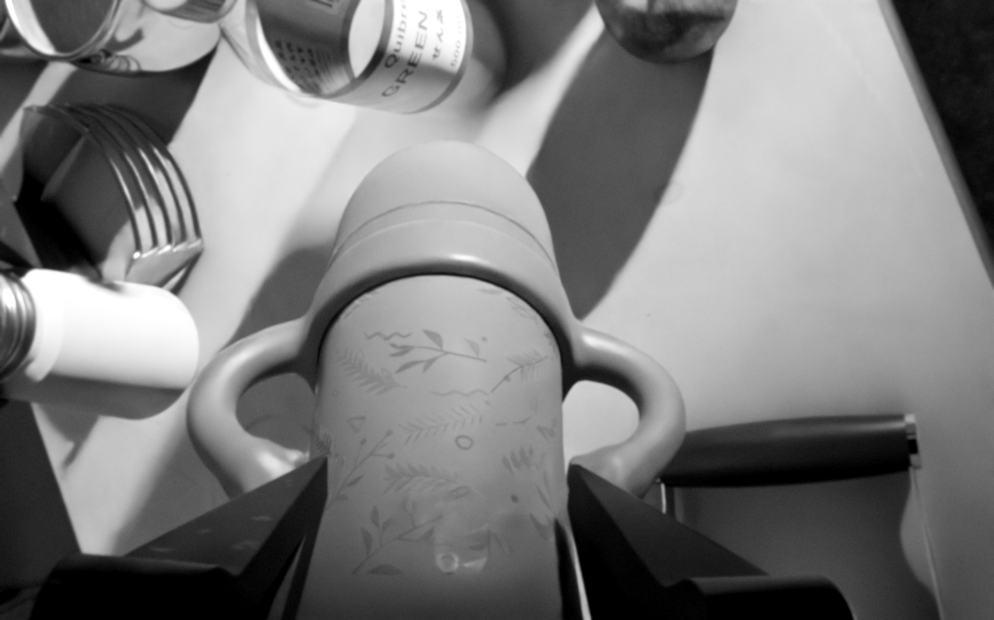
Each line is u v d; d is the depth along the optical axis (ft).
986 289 1.311
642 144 1.492
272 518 0.501
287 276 1.809
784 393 1.441
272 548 0.488
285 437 1.852
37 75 2.029
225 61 1.816
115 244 1.987
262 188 1.811
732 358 1.469
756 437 1.384
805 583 0.405
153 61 1.659
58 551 3.387
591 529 0.567
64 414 2.105
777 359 1.440
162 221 1.926
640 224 1.507
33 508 3.419
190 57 1.729
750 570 0.465
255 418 1.878
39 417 2.140
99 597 0.373
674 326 1.502
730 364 1.471
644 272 1.513
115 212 1.977
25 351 1.016
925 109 1.323
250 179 1.821
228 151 1.836
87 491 2.101
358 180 1.719
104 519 2.088
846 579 1.432
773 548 1.473
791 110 1.393
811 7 1.367
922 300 1.346
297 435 1.839
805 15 1.371
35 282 1.064
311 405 1.817
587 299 1.558
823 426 1.349
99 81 1.957
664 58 1.338
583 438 1.588
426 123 1.649
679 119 1.464
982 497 1.341
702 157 1.455
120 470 2.051
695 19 1.271
